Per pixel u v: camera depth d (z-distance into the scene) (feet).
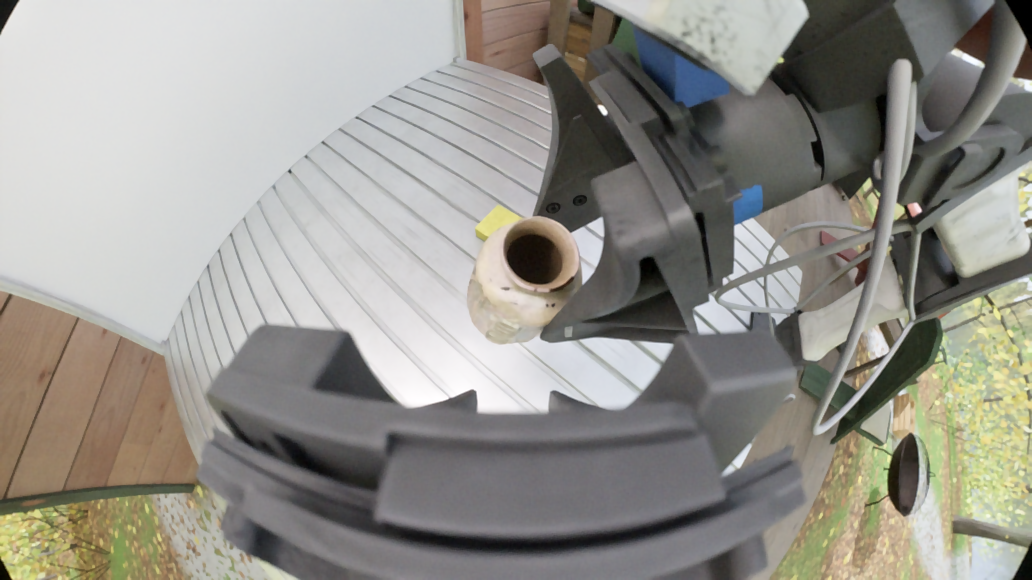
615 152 0.452
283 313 1.458
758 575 2.172
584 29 3.307
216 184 1.328
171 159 0.801
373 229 1.661
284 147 1.736
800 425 3.382
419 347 1.415
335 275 1.578
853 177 4.970
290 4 0.801
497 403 1.326
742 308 0.928
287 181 1.859
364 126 2.056
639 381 1.362
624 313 0.425
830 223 0.594
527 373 1.379
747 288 1.556
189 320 1.400
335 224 1.728
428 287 1.529
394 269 1.565
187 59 0.474
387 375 1.359
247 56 0.867
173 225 1.076
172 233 1.094
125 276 0.716
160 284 1.114
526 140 1.942
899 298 0.327
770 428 3.453
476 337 1.438
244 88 1.044
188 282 1.434
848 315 0.613
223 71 0.782
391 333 1.477
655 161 0.185
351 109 2.039
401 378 1.357
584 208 0.561
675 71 0.183
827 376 3.296
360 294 1.510
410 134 1.982
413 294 1.514
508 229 0.455
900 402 2.819
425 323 1.459
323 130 1.958
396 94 2.234
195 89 0.672
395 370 1.370
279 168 1.821
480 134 1.971
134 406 1.231
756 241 1.699
